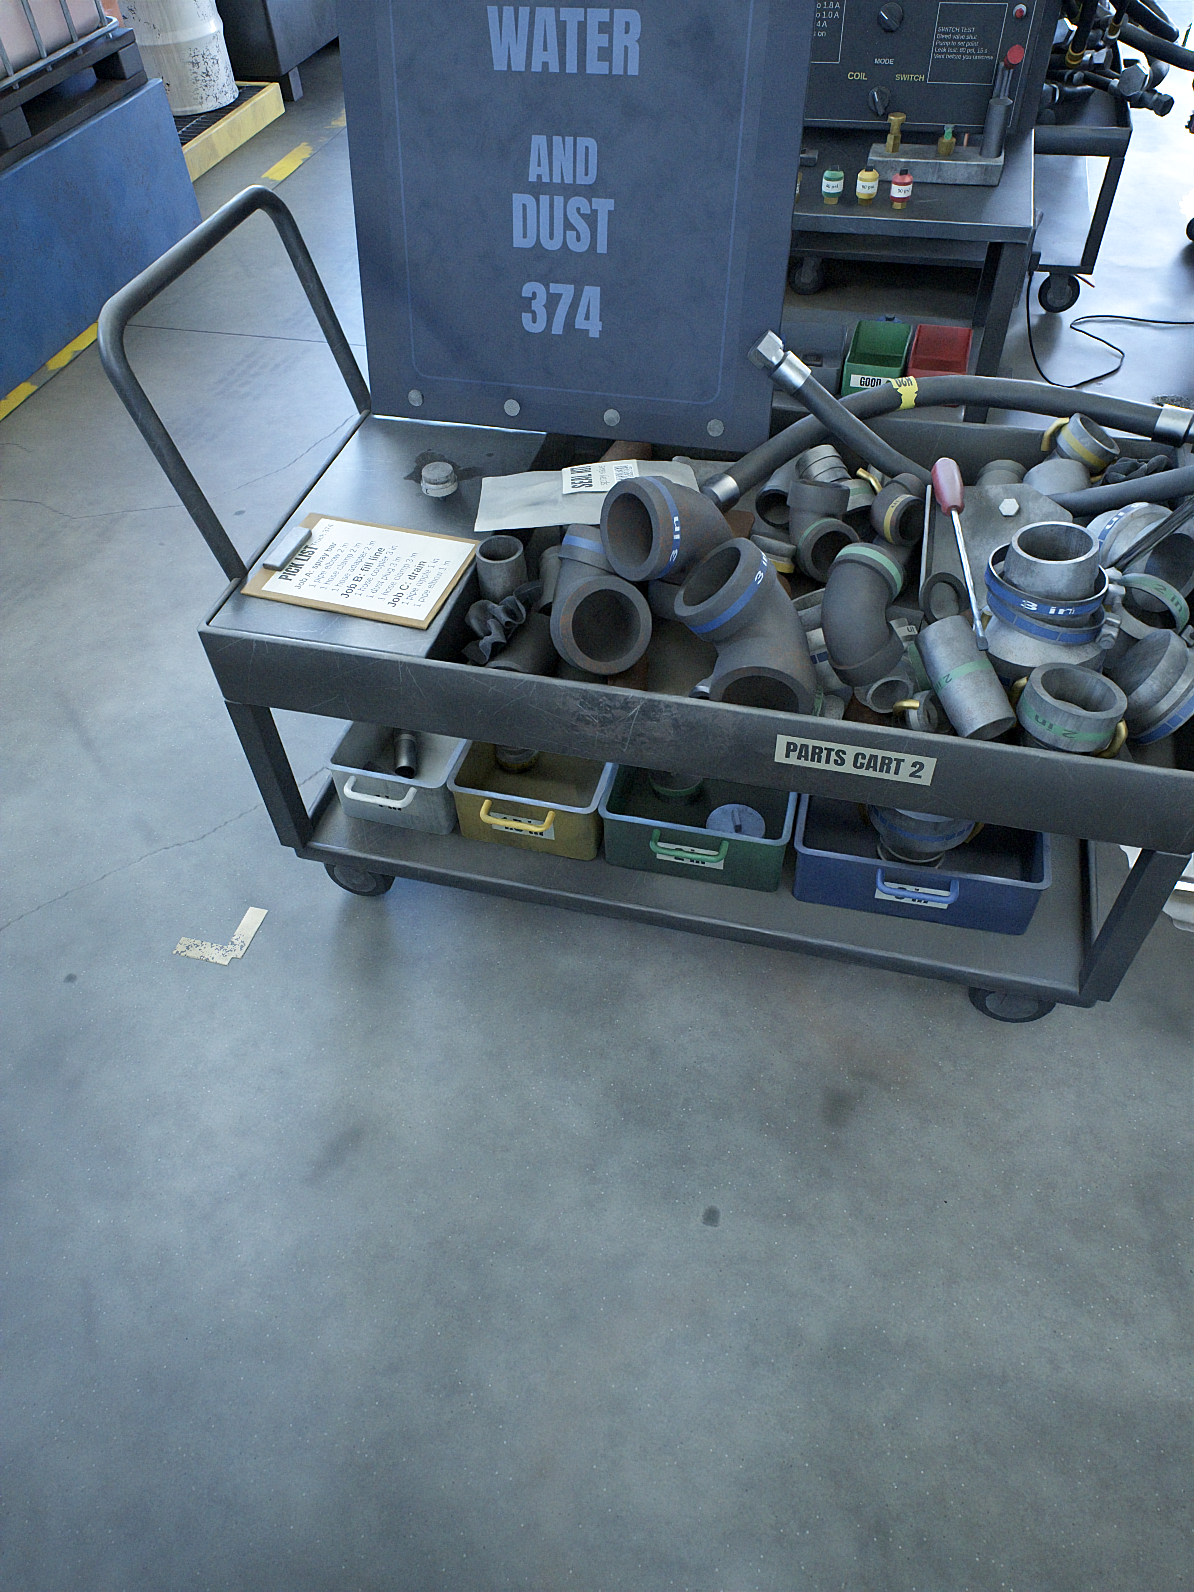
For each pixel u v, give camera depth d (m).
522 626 1.292
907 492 1.369
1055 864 1.506
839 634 1.129
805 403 1.381
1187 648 1.119
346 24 1.309
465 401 1.522
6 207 2.724
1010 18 1.951
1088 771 1.076
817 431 1.445
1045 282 2.832
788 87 1.229
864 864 1.386
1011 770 1.101
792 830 1.567
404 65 1.317
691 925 1.452
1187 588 1.231
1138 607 1.233
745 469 1.386
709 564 1.192
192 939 1.663
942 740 1.098
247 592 1.304
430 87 1.322
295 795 1.497
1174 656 1.103
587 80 1.276
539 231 1.378
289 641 1.243
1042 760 1.081
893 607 1.292
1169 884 1.162
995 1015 1.498
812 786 1.190
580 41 1.257
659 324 1.401
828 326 2.406
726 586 1.117
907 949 1.426
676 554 1.165
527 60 1.281
